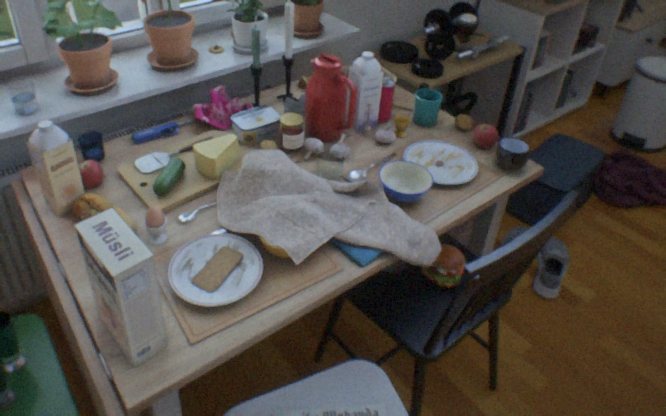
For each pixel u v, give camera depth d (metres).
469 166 1.472
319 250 1.223
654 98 2.726
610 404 1.692
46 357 1.313
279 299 1.107
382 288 1.503
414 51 2.337
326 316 1.957
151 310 0.946
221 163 1.414
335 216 1.273
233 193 1.360
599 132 3.009
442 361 1.810
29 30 1.626
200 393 1.707
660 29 3.238
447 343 1.358
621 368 1.797
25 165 1.686
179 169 1.397
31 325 1.388
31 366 1.292
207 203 1.360
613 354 1.840
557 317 1.965
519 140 1.492
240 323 1.062
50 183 1.256
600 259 2.207
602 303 2.020
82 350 1.040
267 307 1.095
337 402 1.226
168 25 1.695
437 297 1.479
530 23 2.518
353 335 1.891
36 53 1.668
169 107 1.959
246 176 1.340
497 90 2.783
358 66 1.557
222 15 1.995
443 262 1.477
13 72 1.675
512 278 1.396
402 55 2.295
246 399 1.692
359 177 1.447
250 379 1.748
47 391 1.240
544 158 2.378
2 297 1.797
